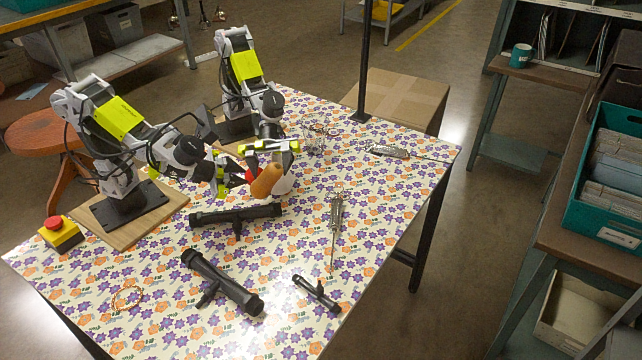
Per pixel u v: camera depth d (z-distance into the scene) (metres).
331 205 1.121
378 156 1.325
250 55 1.114
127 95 3.317
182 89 3.392
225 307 0.911
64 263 1.003
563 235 1.162
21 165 2.636
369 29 1.273
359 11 4.230
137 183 1.101
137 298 0.929
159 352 0.834
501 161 2.418
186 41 3.483
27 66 2.976
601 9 1.737
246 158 1.069
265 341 0.851
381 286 1.942
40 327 1.787
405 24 4.491
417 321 1.805
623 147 1.290
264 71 3.640
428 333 1.763
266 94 1.028
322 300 0.905
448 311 1.842
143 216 1.104
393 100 2.238
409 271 2.007
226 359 0.823
